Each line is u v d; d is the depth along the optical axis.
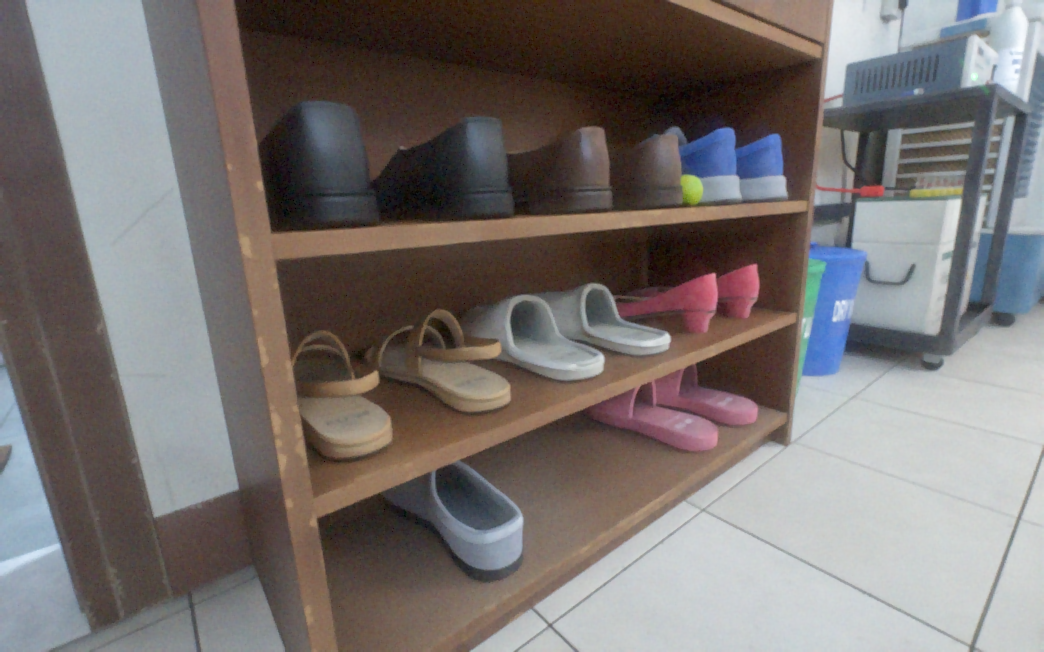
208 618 0.551
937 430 0.918
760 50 0.677
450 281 0.743
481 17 0.520
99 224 0.488
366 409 0.442
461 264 0.750
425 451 0.402
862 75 1.288
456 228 0.380
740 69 0.776
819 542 0.636
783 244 0.819
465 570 0.513
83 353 0.493
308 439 0.421
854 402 1.052
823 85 0.740
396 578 0.513
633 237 1.001
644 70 0.761
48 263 0.467
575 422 0.859
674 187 0.563
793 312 0.823
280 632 0.510
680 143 0.722
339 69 0.596
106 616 0.544
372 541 0.572
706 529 0.668
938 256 1.159
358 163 0.338
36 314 0.467
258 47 0.540
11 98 0.435
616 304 0.802
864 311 1.289
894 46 1.796
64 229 0.470
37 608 0.569
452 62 0.681
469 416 0.466
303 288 0.610
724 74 0.805
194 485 0.578
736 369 0.926
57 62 0.452
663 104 0.948
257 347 0.301
